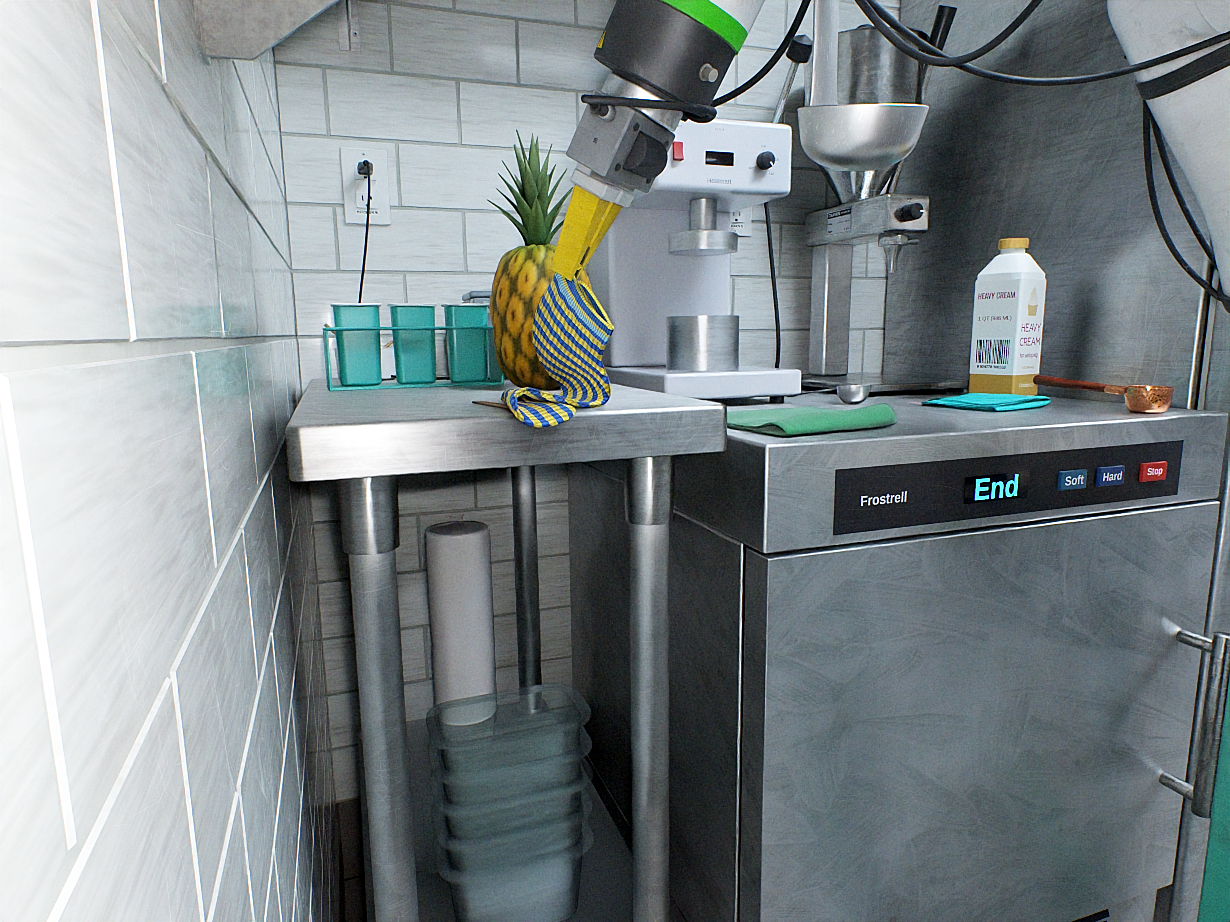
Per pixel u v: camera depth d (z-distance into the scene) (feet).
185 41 1.200
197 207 1.200
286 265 3.627
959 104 4.475
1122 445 2.952
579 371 2.393
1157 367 3.501
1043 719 3.030
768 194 3.650
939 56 1.998
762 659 2.557
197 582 0.984
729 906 2.908
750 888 2.756
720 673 2.842
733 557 2.681
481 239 4.252
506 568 4.602
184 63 1.176
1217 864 2.113
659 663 2.585
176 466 0.912
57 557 0.523
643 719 2.619
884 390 4.036
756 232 4.809
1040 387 4.092
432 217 4.148
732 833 2.841
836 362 4.812
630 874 3.148
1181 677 3.279
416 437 2.068
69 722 0.523
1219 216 2.409
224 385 1.343
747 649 2.651
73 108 0.627
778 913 2.725
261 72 2.838
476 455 2.131
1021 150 4.100
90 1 0.698
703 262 4.209
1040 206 4.015
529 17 4.154
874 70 4.089
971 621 2.818
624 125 1.905
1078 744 3.124
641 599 2.547
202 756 0.938
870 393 4.054
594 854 3.271
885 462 2.588
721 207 3.993
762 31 4.614
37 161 0.539
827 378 4.542
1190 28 2.133
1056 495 2.876
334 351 4.087
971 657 2.846
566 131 4.316
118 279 0.722
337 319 3.145
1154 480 3.026
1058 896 3.232
